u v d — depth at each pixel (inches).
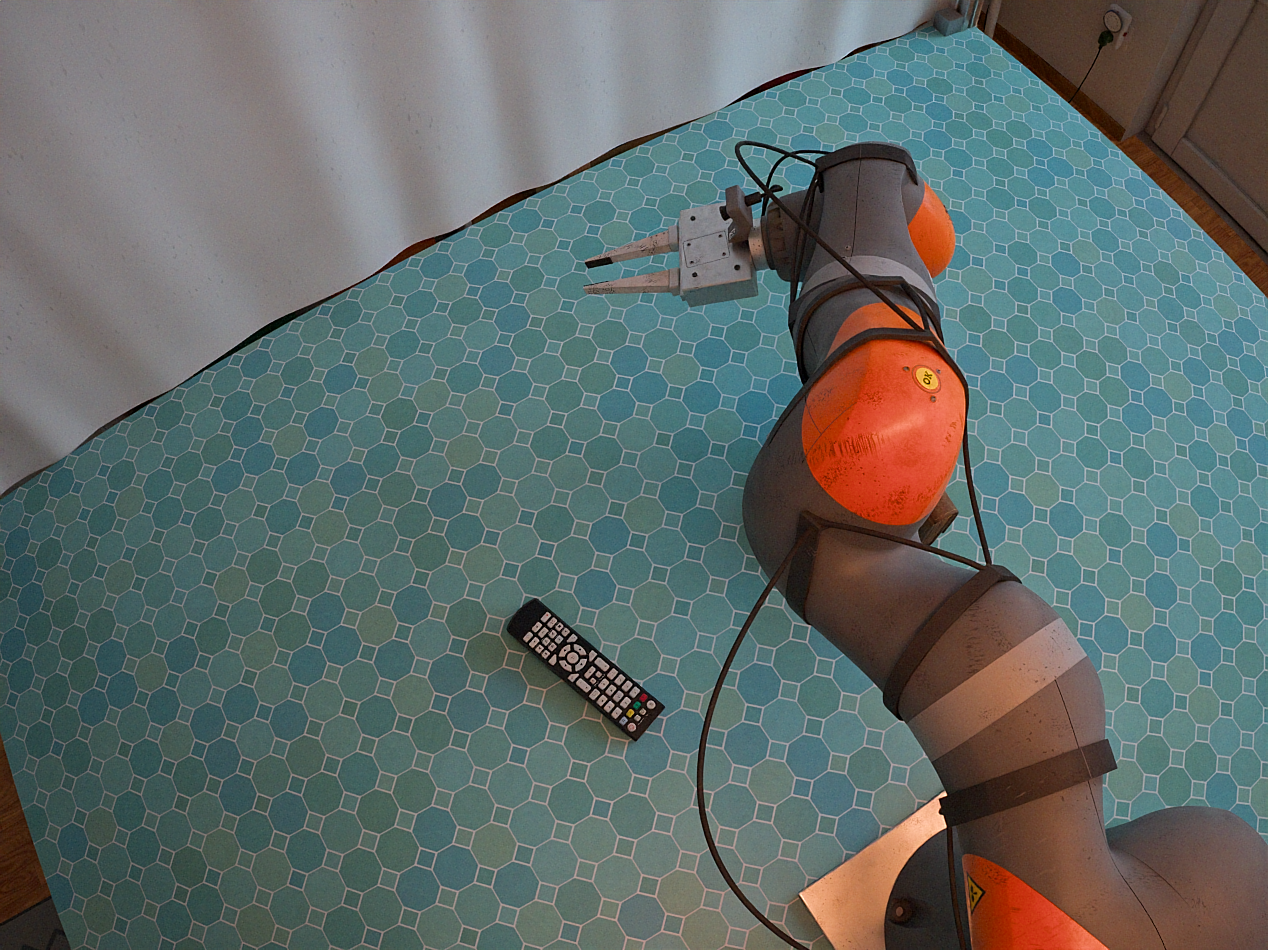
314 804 36.82
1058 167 50.35
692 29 46.54
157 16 29.86
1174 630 38.00
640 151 51.80
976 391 43.88
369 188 44.10
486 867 35.50
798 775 36.55
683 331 46.13
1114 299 46.01
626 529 41.67
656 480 42.64
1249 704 36.12
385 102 40.34
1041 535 40.44
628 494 42.41
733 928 34.00
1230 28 72.18
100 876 35.38
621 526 41.74
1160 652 37.61
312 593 41.03
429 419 44.67
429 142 43.71
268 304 46.68
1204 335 44.82
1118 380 43.80
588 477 42.88
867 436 23.27
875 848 34.73
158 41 30.77
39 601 41.40
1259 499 40.47
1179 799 34.65
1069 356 44.54
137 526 42.97
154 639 40.32
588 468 43.08
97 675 39.61
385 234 47.46
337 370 46.25
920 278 30.75
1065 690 20.98
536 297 47.52
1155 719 36.32
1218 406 42.88
